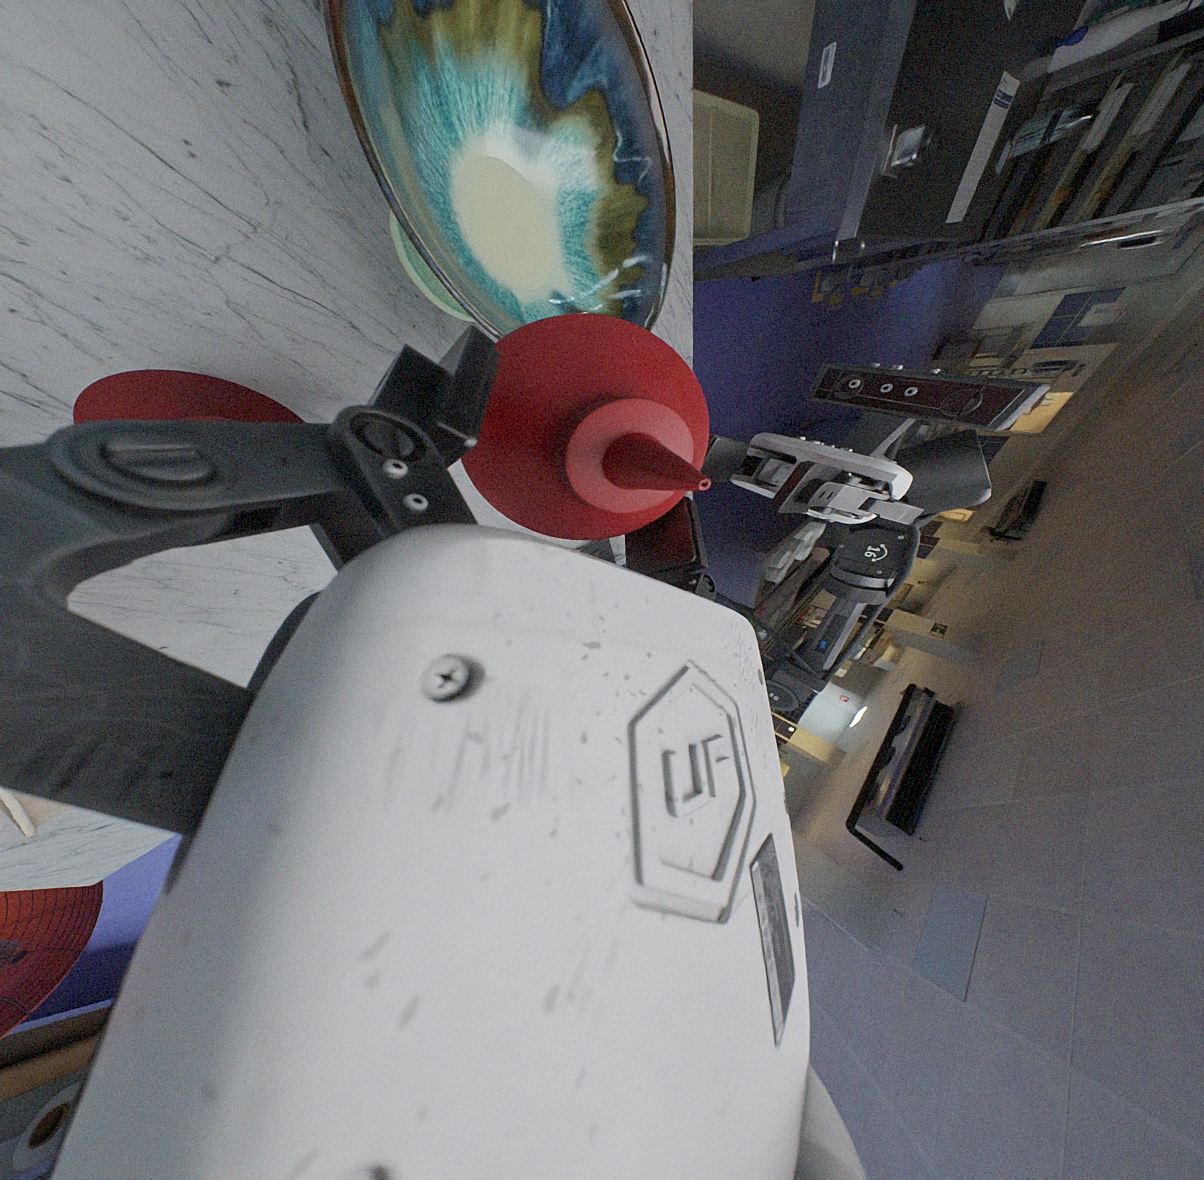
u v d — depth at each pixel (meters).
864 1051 1.912
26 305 0.200
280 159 0.233
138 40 0.186
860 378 0.229
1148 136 1.510
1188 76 1.496
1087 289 5.524
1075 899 1.456
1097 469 4.672
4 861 0.313
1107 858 1.448
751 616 0.436
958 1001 1.618
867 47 0.610
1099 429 5.884
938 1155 1.304
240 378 0.268
